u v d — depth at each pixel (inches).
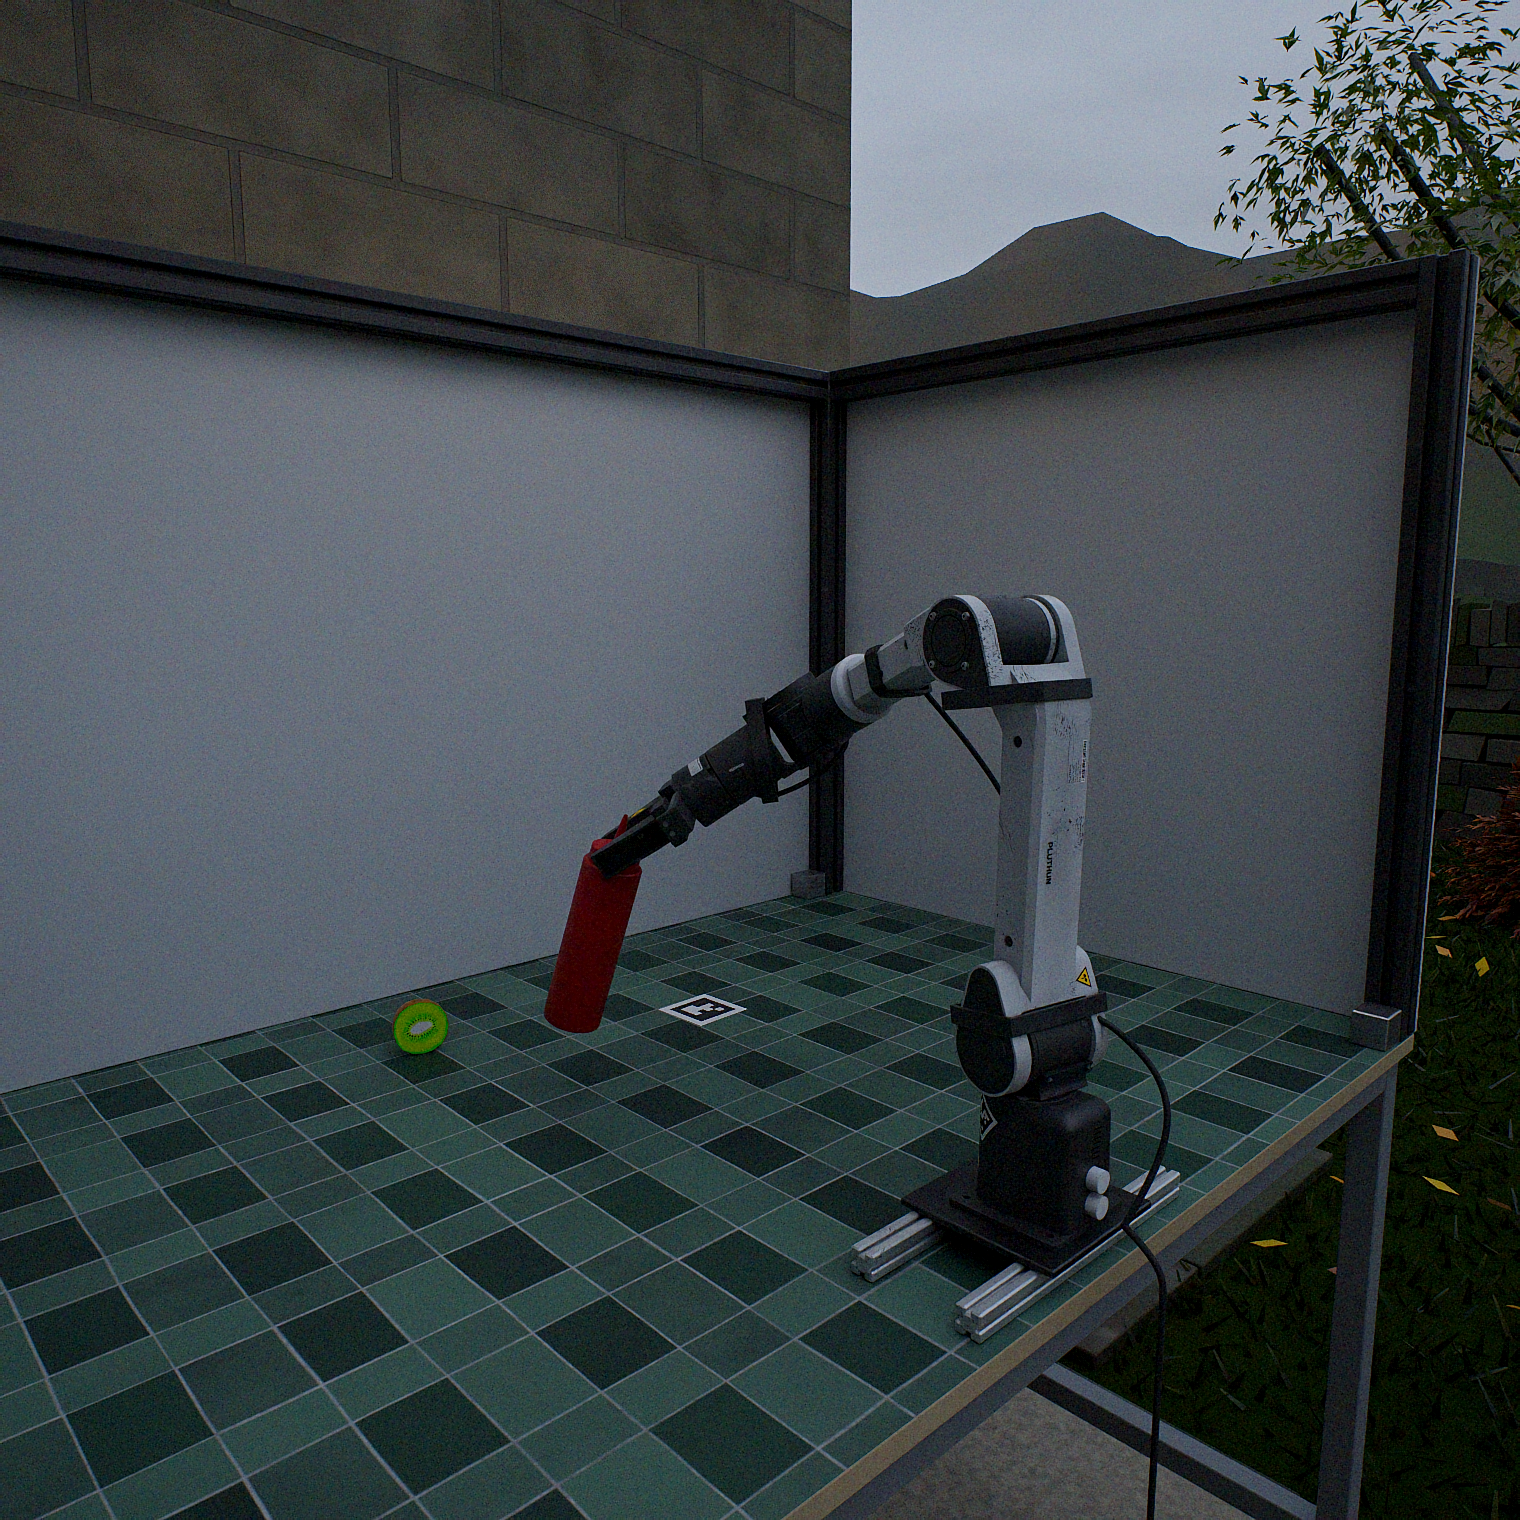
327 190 51.09
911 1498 63.95
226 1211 34.20
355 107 51.54
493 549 53.88
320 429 47.79
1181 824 54.35
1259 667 50.87
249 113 48.54
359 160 51.91
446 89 54.34
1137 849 56.16
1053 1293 30.03
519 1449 24.59
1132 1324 86.85
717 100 65.31
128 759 44.10
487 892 55.60
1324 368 47.58
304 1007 49.93
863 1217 33.77
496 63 55.92
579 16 58.74
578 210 59.92
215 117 47.66
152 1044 45.78
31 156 43.44
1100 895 57.94
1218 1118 40.00
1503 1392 78.26
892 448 64.73
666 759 62.37
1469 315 43.11
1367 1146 47.86
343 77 51.03
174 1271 31.14
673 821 37.84
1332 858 49.41
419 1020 45.75
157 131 46.26
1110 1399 59.54
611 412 57.58
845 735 38.25
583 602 57.63
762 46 67.13
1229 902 53.00
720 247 66.58
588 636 58.05
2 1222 33.58
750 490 64.48
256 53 48.47
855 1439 24.85
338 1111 40.87
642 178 62.41
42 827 42.34
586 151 59.87
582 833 59.08
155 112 46.13
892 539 65.41
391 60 52.41
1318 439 48.05
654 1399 26.12
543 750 56.94
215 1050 46.41
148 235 46.44
